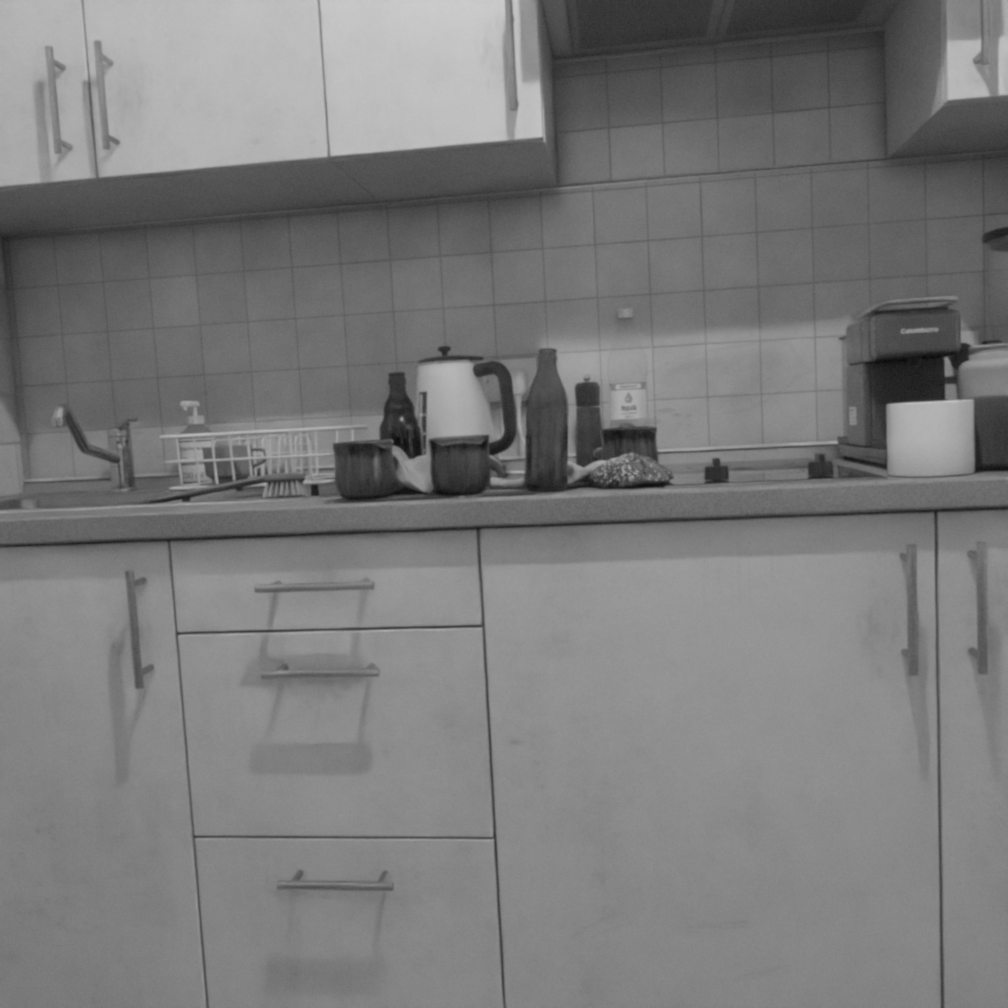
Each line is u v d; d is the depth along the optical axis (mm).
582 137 1798
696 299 1799
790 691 1275
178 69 1557
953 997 1285
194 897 1413
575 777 1323
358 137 1530
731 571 1271
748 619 1274
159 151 1573
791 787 1287
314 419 1913
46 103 1590
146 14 1555
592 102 1790
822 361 1781
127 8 1558
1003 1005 1278
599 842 1328
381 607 1336
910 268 1746
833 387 1782
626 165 1793
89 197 1708
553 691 1316
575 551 1295
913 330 1429
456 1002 1376
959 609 1239
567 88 1794
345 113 1529
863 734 1269
